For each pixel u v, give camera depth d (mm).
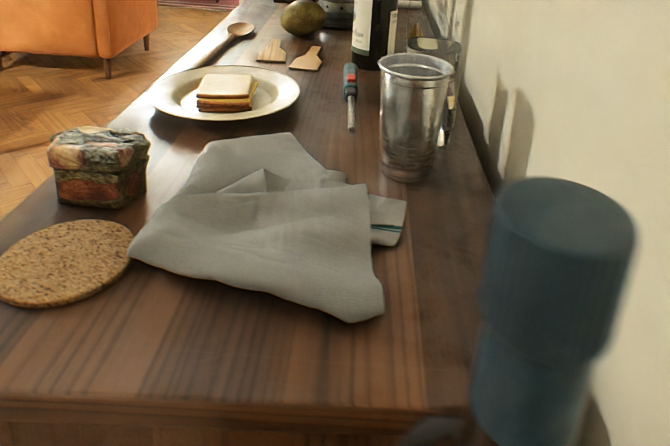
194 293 412
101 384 335
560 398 127
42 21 2874
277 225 466
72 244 443
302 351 370
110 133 523
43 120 2512
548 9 507
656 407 289
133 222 487
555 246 113
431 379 357
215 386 340
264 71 827
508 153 608
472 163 642
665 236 292
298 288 395
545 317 118
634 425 310
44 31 2891
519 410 129
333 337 383
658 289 295
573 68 436
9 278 403
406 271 454
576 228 120
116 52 2990
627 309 326
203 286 420
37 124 2471
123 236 457
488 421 137
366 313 389
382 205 542
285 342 376
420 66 610
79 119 2551
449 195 572
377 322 399
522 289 119
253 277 402
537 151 510
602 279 114
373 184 580
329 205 493
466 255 480
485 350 136
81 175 492
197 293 412
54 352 354
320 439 353
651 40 320
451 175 612
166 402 330
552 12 495
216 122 692
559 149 455
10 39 2901
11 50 2931
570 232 118
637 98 332
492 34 724
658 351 291
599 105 384
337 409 335
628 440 315
